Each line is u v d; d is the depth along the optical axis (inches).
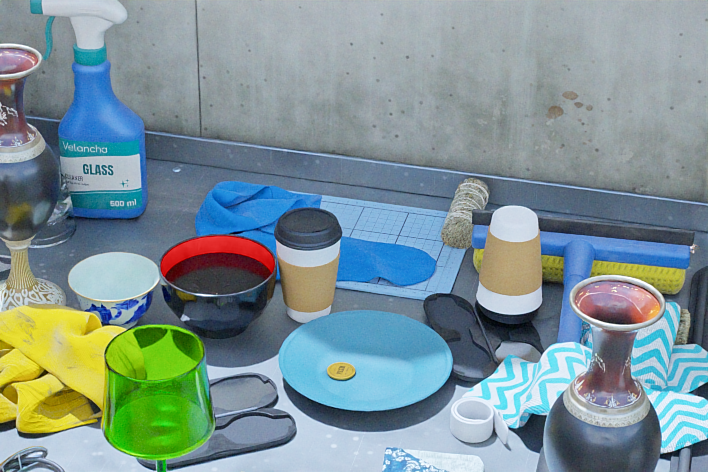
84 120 71.47
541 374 61.14
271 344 65.93
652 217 73.75
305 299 66.24
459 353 65.08
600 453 50.09
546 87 72.62
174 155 78.17
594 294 50.19
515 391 62.77
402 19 72.69
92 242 72.25
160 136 77.84
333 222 65.43
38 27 77.30
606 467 50.21
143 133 72.69
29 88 79.05
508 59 72.41
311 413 62.19
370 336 65.88
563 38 71.32
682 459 59.33
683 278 68.52
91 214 73.58
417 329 65.68
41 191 64.04
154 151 78.33
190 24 75.31
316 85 75.29
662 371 63.51
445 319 67.02
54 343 62.51
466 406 61.62
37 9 69.68
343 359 64.91
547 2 70.70
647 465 50.68
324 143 76.65
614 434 50.03
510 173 75.10
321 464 59.68
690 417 60.80
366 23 73.20
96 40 70.10
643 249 68.19
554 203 74.58
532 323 67.35
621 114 72.39
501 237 65.48
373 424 61.67
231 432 61.04
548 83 72.51
